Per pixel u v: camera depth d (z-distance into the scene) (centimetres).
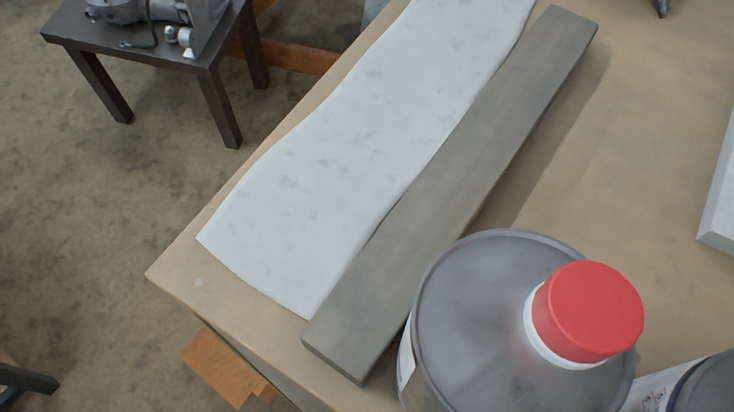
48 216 154.9
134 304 141.9
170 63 130.9
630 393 25.3
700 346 32.6
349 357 29.2
